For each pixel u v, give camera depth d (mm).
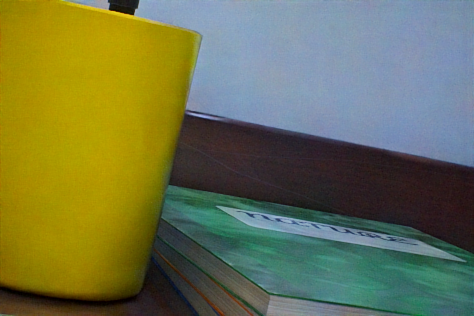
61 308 402
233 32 656
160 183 428
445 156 696
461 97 694
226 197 608
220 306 409
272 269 416
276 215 576
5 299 397
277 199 656
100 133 404
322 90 673
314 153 658
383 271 467
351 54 674
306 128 673
